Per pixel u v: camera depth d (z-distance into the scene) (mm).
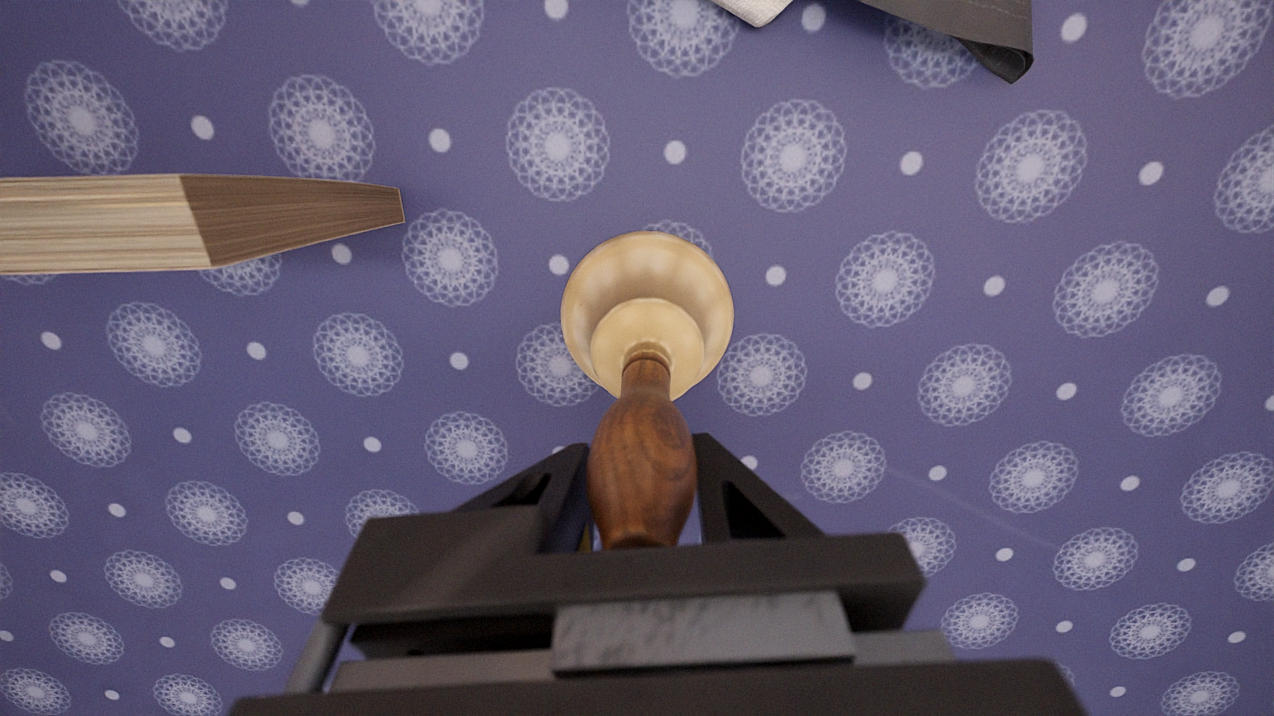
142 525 283
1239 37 192
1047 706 54
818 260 224
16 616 309
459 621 79
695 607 69
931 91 200
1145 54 194
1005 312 230
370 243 225
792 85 200
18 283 235
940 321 232
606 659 65
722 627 66
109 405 256
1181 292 226
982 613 293
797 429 254
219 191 127
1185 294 226
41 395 255
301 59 200
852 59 196
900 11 172
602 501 94
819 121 204
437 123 207
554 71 200
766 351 239
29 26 198
